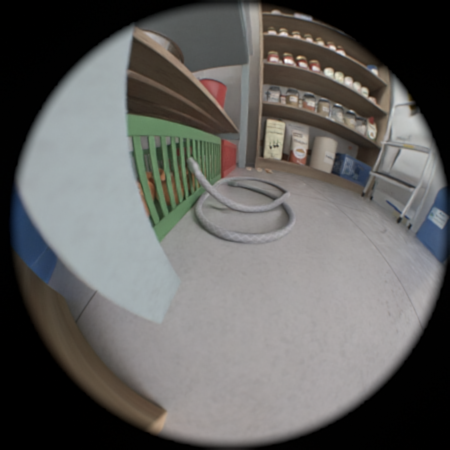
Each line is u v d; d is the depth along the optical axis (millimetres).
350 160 524
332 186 580
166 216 141
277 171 716
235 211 206
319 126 599
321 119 465
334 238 146
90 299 51
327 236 151
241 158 674
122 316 54
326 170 656
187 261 114
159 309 60
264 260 118
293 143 628
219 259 119
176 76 72
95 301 52
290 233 157
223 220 181
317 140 596
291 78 373
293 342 50
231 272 106
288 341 51
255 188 294
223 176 421
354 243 132
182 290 87
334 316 57
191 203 209
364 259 101
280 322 65
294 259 118
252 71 473
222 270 108
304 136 595
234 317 71
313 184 499
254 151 960
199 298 83
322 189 435
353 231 162
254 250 131
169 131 106
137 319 57
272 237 134
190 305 77
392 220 244
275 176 533
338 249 125
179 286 90
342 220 198
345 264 102
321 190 413
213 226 146
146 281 51
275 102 460
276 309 75
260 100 471
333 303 68
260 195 280
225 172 439
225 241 142
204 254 124
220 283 96
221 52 193
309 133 721
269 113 642
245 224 174
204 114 261
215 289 91
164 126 94
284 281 96
